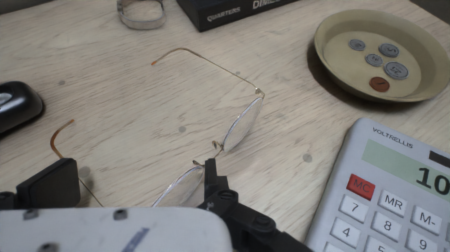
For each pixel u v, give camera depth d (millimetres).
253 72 240
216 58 249
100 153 190
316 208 172
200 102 219
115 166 185
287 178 184
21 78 227
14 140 194
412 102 226
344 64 243
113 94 221
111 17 279
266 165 189
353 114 217
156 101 218
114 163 186
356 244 145
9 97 197
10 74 230
